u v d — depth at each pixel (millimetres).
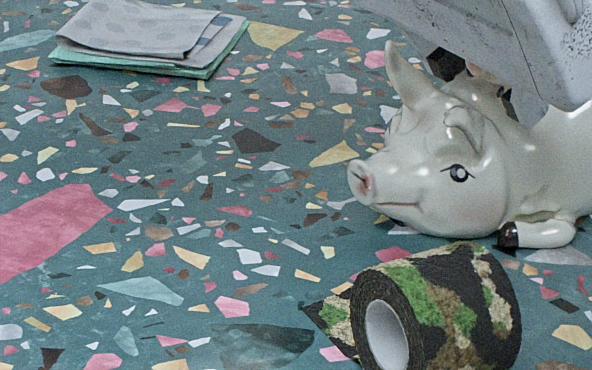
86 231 654
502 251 627
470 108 593
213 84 795
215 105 770
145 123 753
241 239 643
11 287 615
